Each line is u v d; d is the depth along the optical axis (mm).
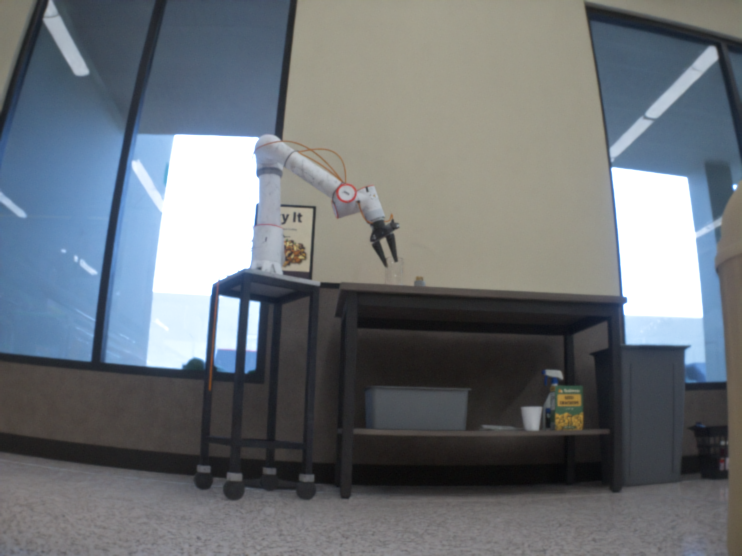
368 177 3119
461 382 2898
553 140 3283
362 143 3164
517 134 3269
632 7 3623
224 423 2746
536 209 3165
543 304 2395
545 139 3279
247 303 2063
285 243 2755
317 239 3012
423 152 3184
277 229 2305
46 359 2778
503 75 3360
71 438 2649
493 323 2875
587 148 3294
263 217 2462
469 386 2897
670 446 2510
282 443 2037
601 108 3434
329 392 2829
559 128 3308
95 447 2649
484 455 2819
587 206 3201
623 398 2538
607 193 3235
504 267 3067
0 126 3058
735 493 852
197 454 2697
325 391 2829
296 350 2864
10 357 2758
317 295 2232
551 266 3093
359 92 3240
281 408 2790
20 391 2674
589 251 3136
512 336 2978
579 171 3251
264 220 2457
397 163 3154
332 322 2913
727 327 935
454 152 3202
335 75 3254
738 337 893
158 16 3319
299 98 3198
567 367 2834
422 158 3175
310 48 3286
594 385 2954
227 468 2693
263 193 2488
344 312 2510
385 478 2749
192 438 2714
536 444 2854
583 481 2823
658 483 2471
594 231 3168
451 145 3210
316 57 3274
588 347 3001
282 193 3054
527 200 3173
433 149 3194
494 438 2844
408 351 2912
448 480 2772
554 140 3284
